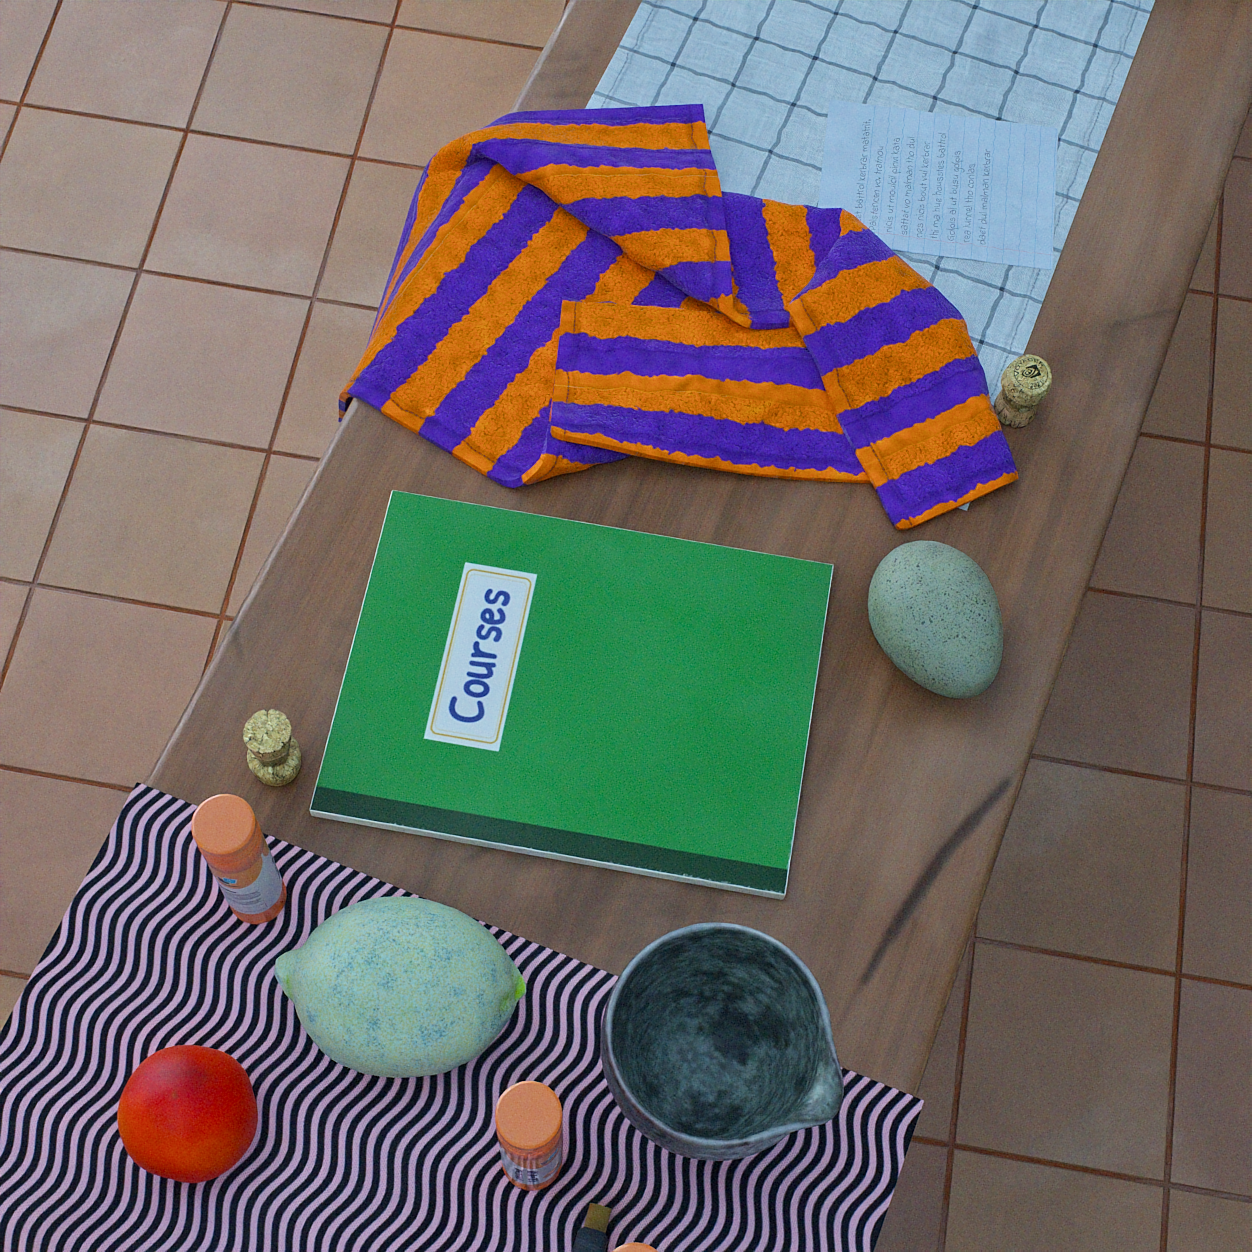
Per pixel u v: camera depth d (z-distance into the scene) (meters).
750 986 0.830
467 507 0.963
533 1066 0.856
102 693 1.986
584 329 1.001
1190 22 1.116
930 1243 1.781
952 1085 1.842
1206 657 2.035
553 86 1.085
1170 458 2.135
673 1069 0.846
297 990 0.818
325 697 0.928
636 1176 0.837
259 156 2.274
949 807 0.913
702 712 0.921
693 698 0.924
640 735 0.915
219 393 2.138
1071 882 1.928
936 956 0.882
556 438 0.963
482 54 2.345
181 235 2.224
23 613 2.023
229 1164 0.811
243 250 2.218
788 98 1.085
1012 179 1.065
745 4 1.112
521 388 0.997
